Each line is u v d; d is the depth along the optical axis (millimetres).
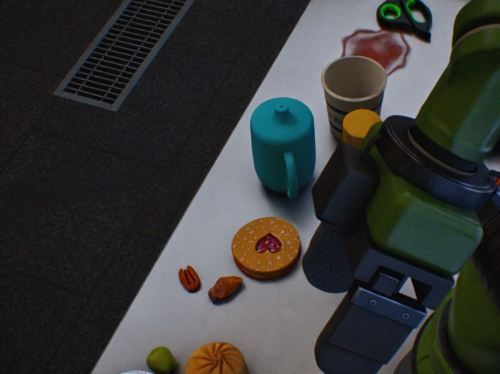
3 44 2764
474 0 494
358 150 533
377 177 514
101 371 930
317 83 1165
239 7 2790
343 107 1047
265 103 1017
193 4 2814
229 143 1112
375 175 514
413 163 495
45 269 2232
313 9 1255
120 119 2530
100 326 2121
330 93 1043
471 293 690
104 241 2274
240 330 950
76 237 2287
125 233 2285
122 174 2406
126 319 967
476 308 684
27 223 2325
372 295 501
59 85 2631
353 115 837
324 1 1264
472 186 500
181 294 982
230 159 1096
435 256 497
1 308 2169
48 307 2163
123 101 2573
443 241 493
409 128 529
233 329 951
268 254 989
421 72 1165
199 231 1033
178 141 2465
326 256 596
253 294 976
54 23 2806
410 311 507
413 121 542
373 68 1076
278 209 1045
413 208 484
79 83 2659
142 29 2784
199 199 1062
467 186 497
